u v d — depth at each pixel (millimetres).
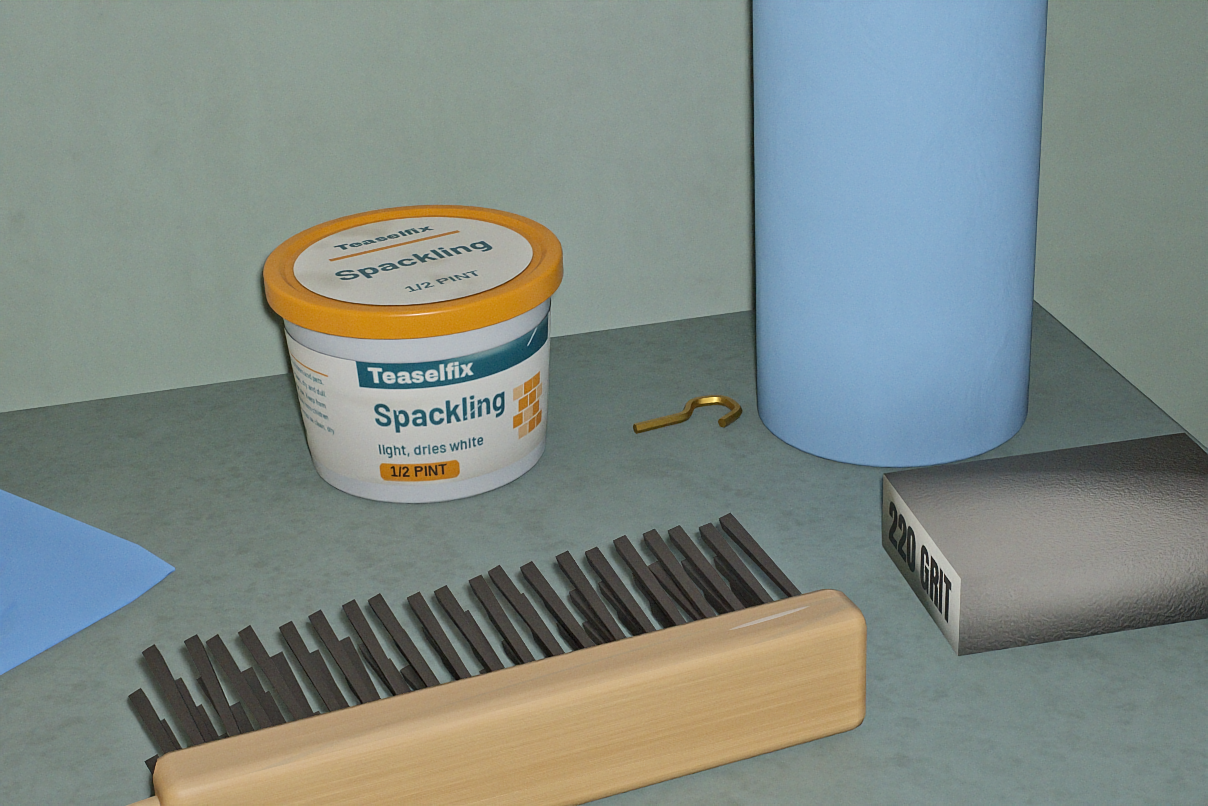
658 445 722
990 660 591
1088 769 543
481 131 778
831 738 560
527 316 678
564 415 746
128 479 715
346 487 696
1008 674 584
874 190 658
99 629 627
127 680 601
